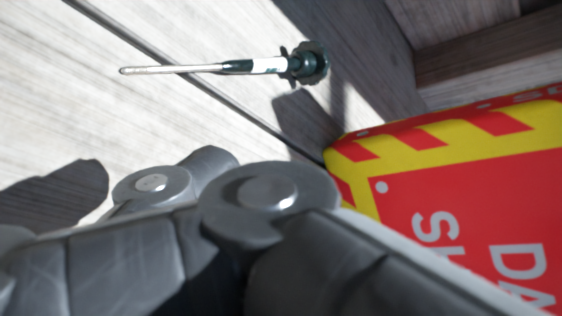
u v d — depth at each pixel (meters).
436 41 0.557
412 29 0.538
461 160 0.234
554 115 0.203
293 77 0.268
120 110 0.154
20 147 0.122
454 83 0.532
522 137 0.214
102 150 0.144
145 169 0.100
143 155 0.159
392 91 0.457
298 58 0.246
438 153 0.240
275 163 0.052
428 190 0.251
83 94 0.142
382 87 0.435
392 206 0.268
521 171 0.219
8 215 0.116
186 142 0.179
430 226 0.258
